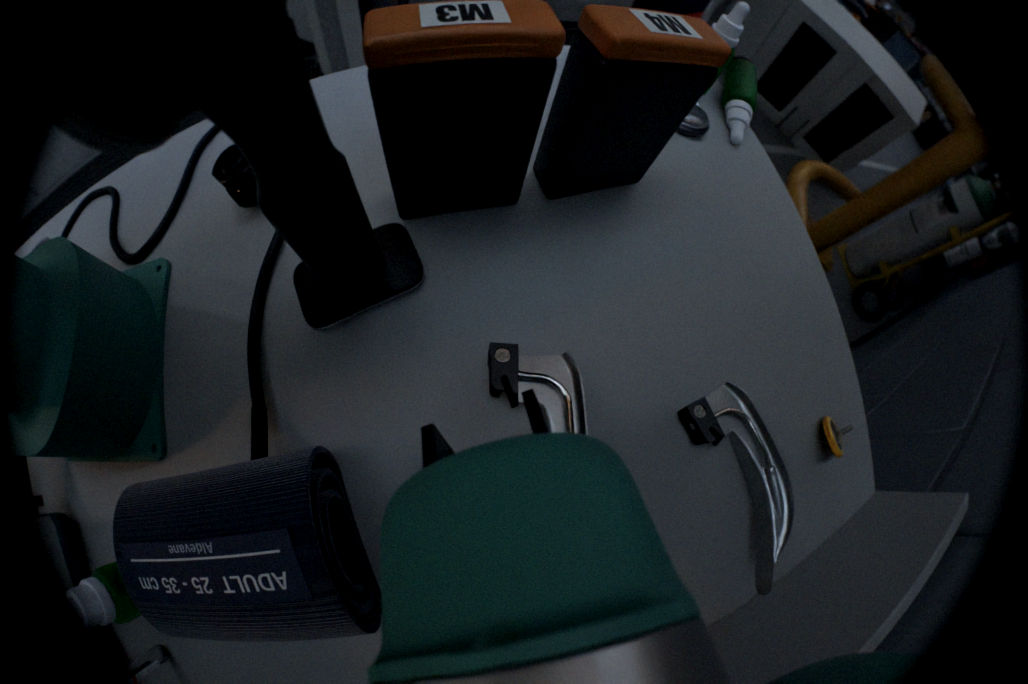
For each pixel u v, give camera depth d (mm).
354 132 212
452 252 204
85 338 99
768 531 175
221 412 166
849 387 231
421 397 186
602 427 196
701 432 187
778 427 212
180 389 164
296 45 57
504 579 64
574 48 127
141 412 146
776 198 257
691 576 185
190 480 126
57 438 84
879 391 527
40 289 77
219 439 163
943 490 171
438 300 197
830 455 216
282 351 179
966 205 666
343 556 152
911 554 122
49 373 82
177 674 115
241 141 68
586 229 219
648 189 233
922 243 958
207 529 110
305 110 74
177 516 110
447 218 208
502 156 166
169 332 168
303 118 75
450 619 60
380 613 146
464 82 116
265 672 135
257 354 170
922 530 132
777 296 234
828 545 193
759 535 183
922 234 936
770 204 253
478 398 190
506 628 56
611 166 199
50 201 869
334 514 156
